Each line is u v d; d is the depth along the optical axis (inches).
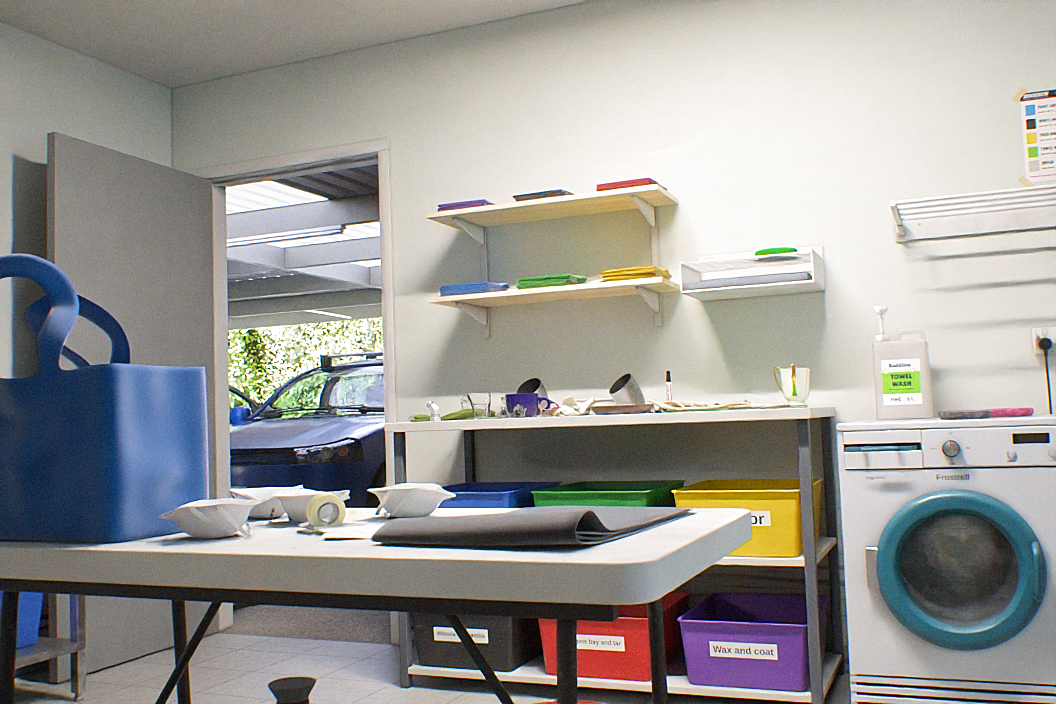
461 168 163.02
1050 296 128.63
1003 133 131.78
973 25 133.87
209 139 183.72
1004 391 130.18
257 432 296.27
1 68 153.74
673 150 149.29
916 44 136.61
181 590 54.83
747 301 143.87
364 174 273.74
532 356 156.45
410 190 166.53
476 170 161.94
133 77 179.15
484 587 45.27
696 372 146.23
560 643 48.08
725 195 145.90
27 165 157.18
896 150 136.95
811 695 115.52
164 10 153.09
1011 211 130.43
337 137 172.74
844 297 138.66
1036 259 129.49
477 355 160.17
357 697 132.48
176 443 62.38
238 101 181.56
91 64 170.36
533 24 159.32
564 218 155.55
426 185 165.40
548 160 157.10
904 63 137.10
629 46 152.83
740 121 145.58
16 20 154.31
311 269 393.47
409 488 69.15
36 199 158.39
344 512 60.24
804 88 142.24
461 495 134.90
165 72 179.76
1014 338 130.04
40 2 148.25
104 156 158.45
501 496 132.63
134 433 59.07
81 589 57.68
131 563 53.37
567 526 47.33
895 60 137.58
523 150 158.87
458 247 162.49
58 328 59.45
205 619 65.76
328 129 173.56
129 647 157.05
